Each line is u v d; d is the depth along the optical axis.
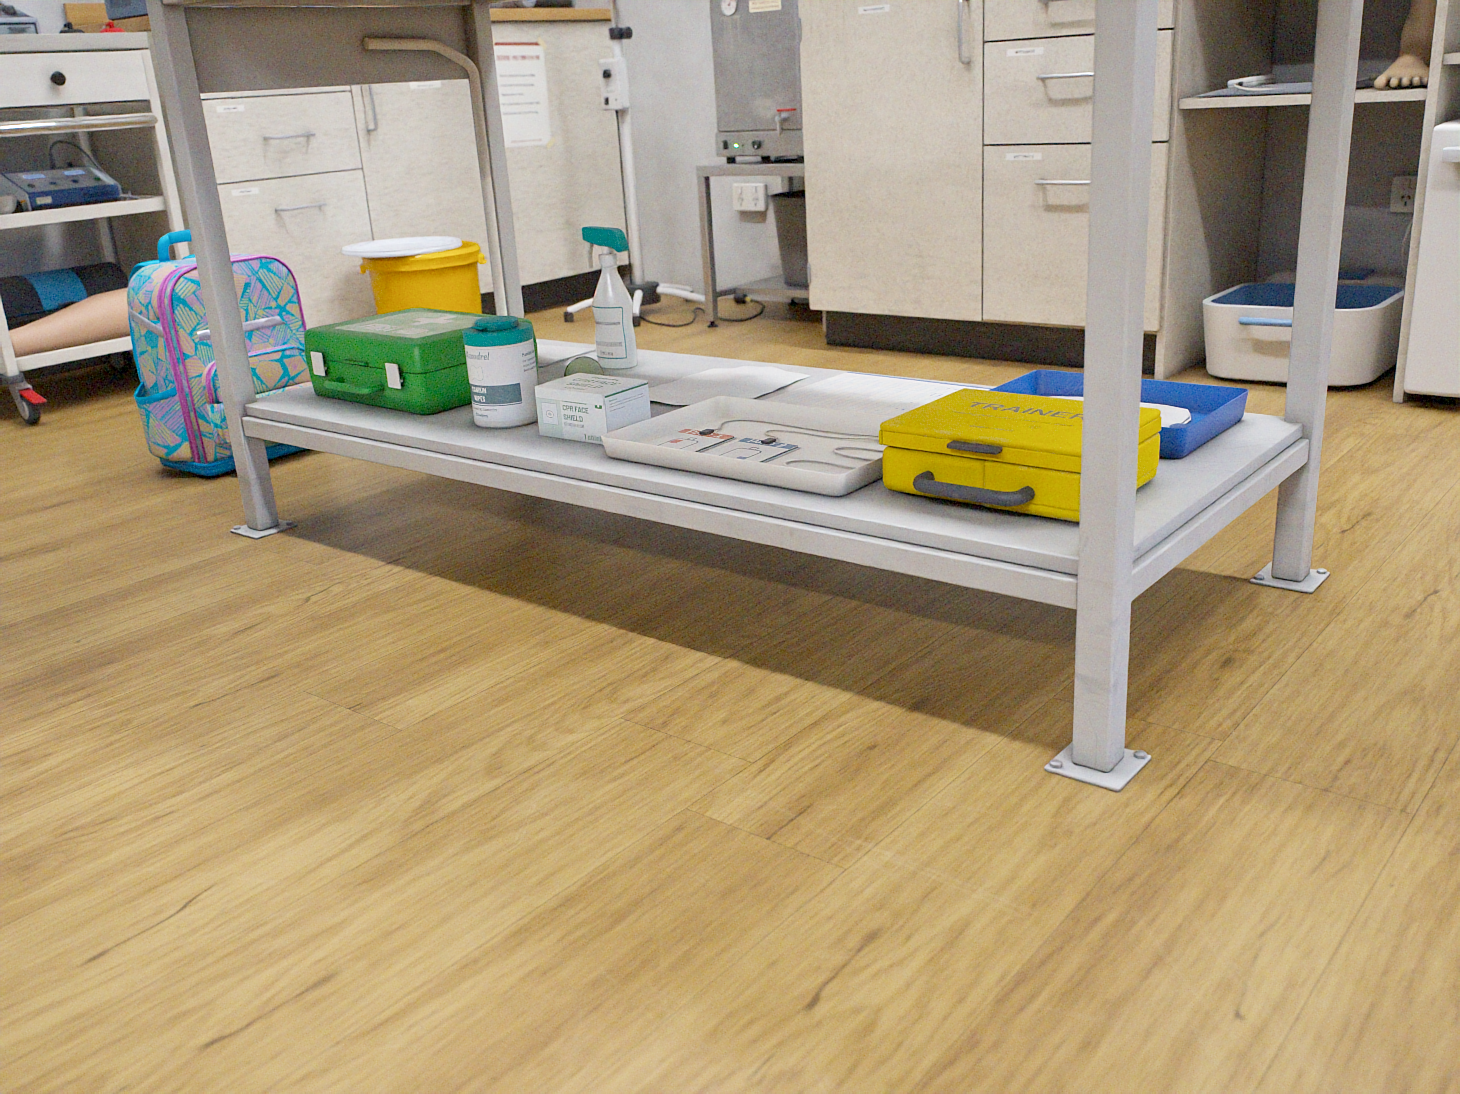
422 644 1.739
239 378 2.146
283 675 1.672
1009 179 2.935
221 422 2.523
